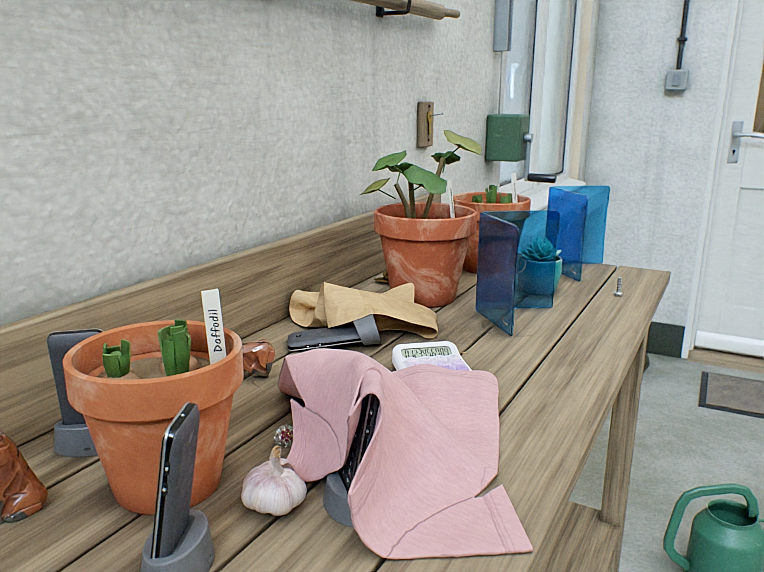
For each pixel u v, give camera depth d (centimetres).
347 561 54.6
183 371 58.4
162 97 86.1
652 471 225.2
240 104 99.3
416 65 148.2
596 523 155.3
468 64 174.4
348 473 59.7
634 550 186.5
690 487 216.3
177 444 48.2
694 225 303.8
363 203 135.7
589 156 317.7
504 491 63.4
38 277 74.1
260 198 106.4
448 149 170.4
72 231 77.1
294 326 108.5
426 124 153.1
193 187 93.1
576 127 304.4
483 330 107.2
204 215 95.7
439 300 118.0
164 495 49.2
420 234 111.1
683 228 306.3
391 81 139.1
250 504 59.3
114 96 79.6
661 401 276.0
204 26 90.8
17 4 67.9
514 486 65.0
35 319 71.6
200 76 91.4
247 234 104.7
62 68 73.2
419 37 147.6
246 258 100.9
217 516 60.2
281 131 108.8
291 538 57.4
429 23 151.0
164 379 54.4
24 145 70.6
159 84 85.3
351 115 127.1
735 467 227.9
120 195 82.3
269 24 102.6
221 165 97.4
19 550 55.8
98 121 78.1
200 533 53.0
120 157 81.6
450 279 117.2
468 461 65.4
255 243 106.8
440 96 161.6
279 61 105.9
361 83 128.7
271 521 60.1
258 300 104.9
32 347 71.5
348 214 131.1
